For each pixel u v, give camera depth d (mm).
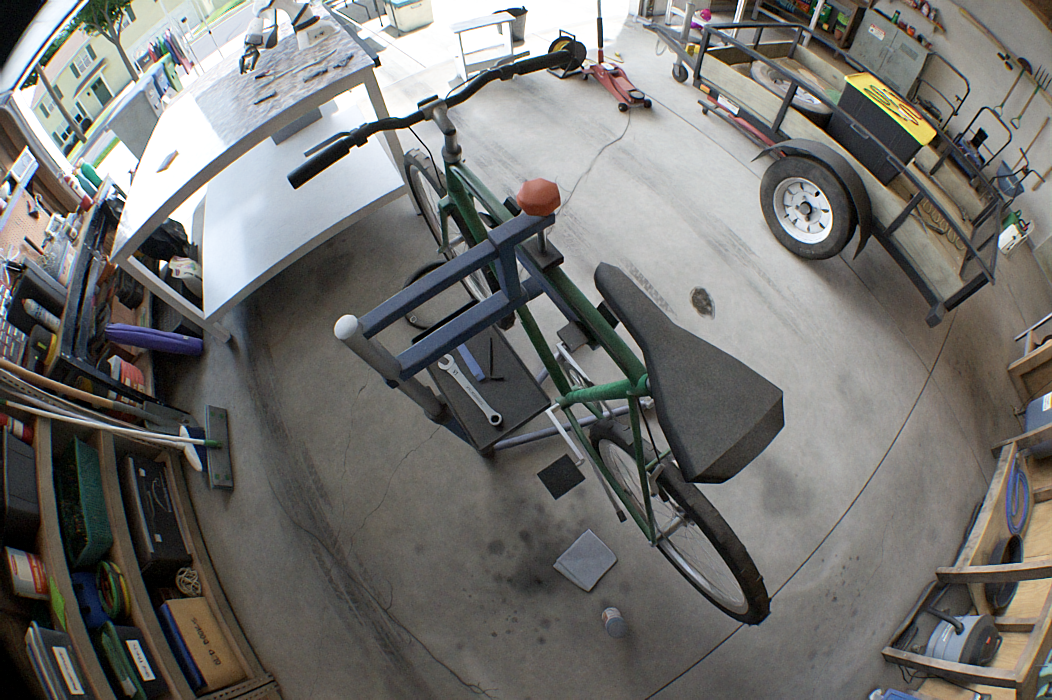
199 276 1576
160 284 1056
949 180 1339
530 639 1127
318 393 1467
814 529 1227
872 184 1178
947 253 1215
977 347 1498
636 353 1515
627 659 1089
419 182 1195
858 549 1173
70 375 694
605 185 1852
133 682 331
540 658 1098
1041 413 959
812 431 1376
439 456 1376
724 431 353
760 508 1276
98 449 780
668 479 640
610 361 1504
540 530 1277
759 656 1050
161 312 1483
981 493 1167
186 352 1426
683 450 362
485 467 1361
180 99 1286
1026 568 488
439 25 2838
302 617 1114
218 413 1369
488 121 2085
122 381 1023
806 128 1306
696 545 1240
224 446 1334
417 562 1229
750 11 3271
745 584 561
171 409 1237
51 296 558
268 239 1504
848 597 1098
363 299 1629
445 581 1206
